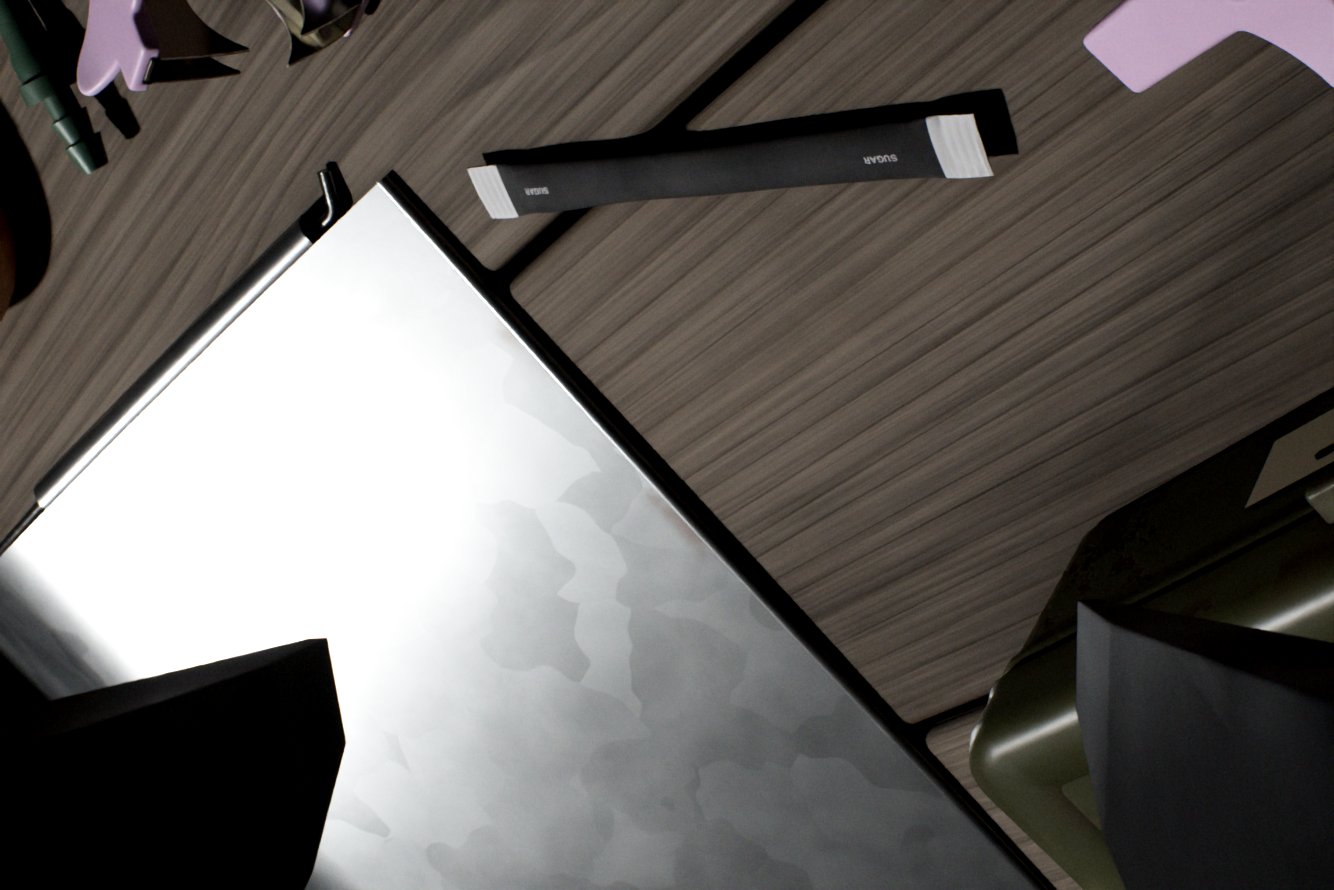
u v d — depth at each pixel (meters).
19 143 0.435
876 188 0.315
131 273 0.444
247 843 0.127
